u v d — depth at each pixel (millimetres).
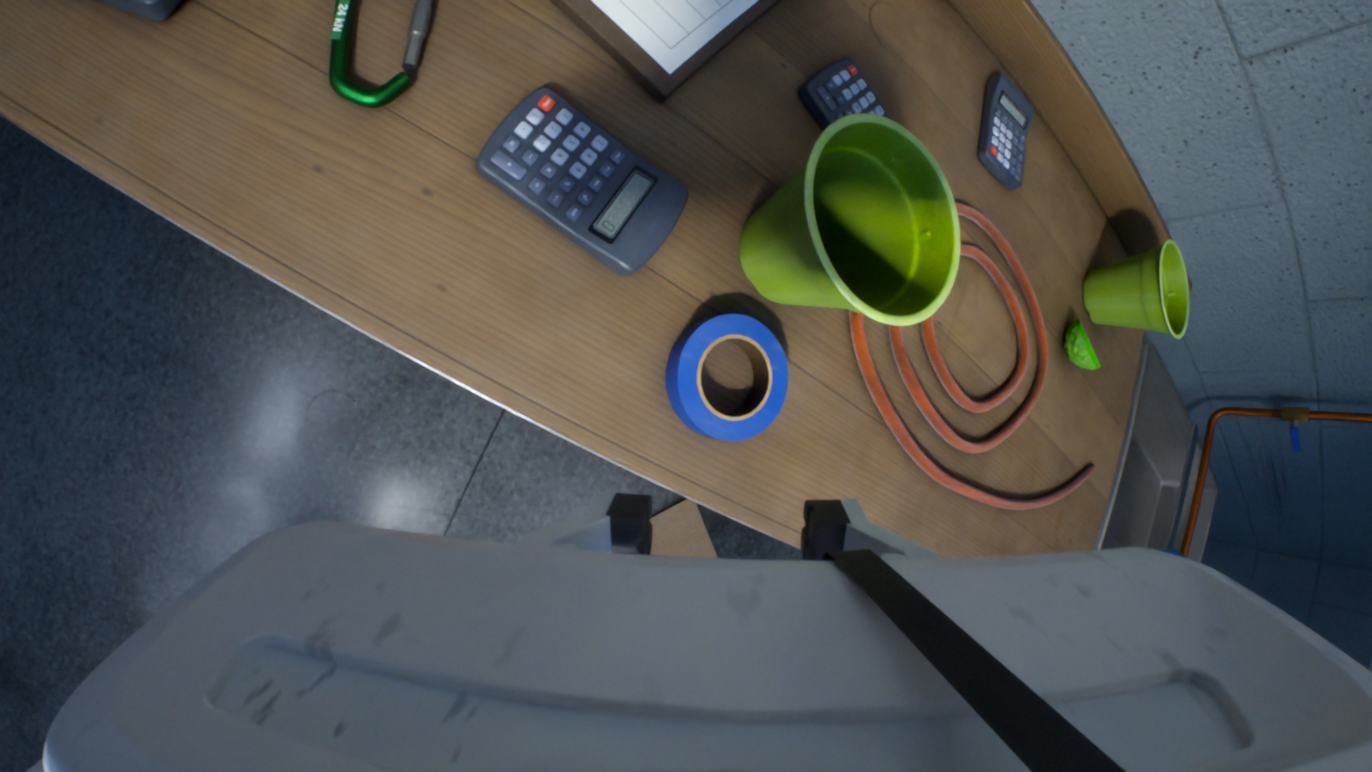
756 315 358
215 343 843
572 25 295
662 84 310
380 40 246
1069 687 56
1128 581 76
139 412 771
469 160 275
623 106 312
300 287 239
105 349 732
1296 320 536
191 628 58
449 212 272
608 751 53
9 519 625
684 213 333
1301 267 467
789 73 366
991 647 65
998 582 81
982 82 473
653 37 306
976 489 457
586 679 62
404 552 88
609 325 315
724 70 342
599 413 314
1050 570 83
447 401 1062
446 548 90
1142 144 489
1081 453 570
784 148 365
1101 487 604
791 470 375
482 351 284
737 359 353
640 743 55
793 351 372
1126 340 630
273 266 232
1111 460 616
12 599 618
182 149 203
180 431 813
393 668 60
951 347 447
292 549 84
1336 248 407
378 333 259
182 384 814
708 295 342
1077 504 573
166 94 195
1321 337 524
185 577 813
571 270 304
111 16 172
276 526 906
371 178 252
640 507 133
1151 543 1029
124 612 744
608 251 294
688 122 332
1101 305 539
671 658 67
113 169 185
